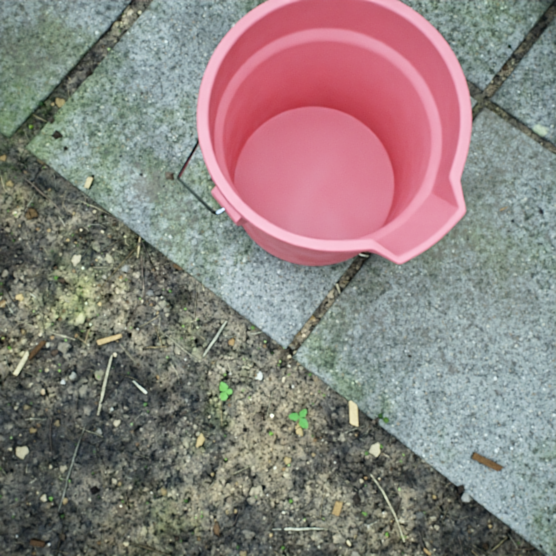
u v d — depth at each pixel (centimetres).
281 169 89.3
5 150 89.7
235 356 86.1
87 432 83.6
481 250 89.0
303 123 90.4
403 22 66.8
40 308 86.2
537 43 93.8
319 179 89.3
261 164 89.4
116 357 85.0
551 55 93.5
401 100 77.0
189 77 91.8
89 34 92.2
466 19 94.1
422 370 86.3
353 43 73.0
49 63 91.4
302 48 74.0
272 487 83.3
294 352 86.8
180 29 92.8
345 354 86.3
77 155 89.7
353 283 87.8
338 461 84.2
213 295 87.6
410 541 82.8
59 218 88.0
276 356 86.5
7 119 90.0
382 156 90.0
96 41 92.4
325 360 86.1
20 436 83.5
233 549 82.0
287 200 88.7
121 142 90.1
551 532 83.7
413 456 85.1
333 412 85.5
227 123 73.3
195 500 82.7
